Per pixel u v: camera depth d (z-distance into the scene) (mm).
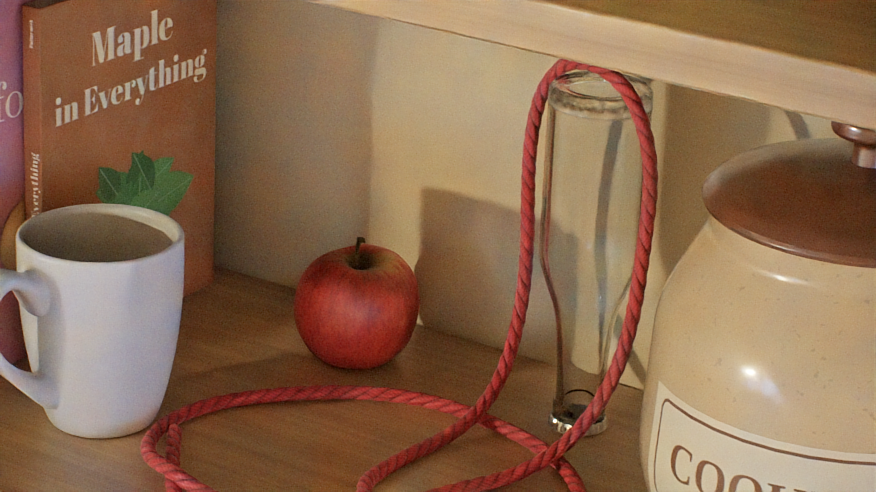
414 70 1375
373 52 1387
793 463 1035
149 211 1286
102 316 1227
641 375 1352
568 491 1237
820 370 1023
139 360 1246
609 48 950
